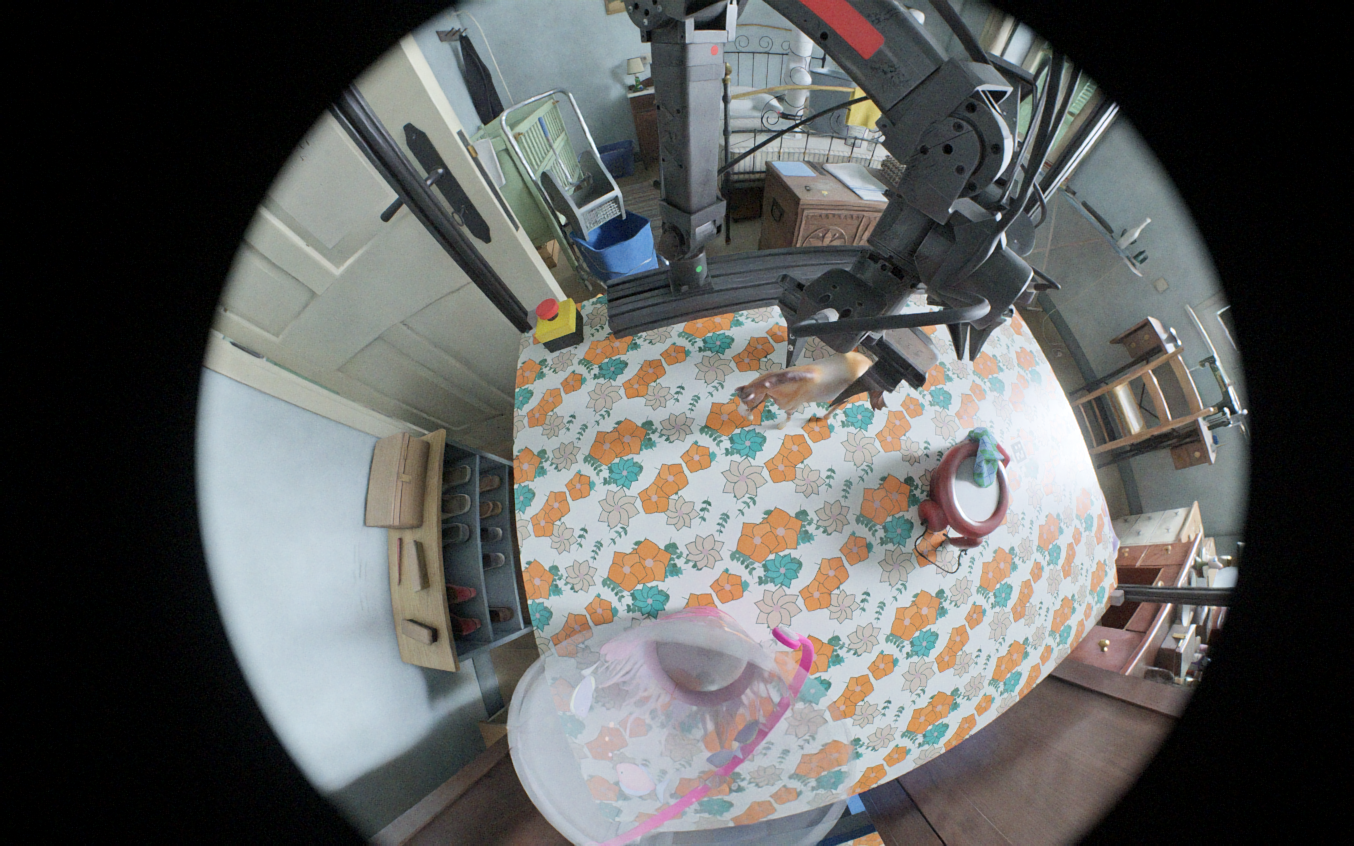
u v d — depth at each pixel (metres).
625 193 1.742
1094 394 0.851
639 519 0.362
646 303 0.412
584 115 1.369
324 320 0.267
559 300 0.547
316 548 0.335
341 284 0.239
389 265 0.279
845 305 0.148
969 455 0.310
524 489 0.375
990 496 0.298
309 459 0.354
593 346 0.440
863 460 0.378
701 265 0.375
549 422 0.403
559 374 0.427
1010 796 0.135
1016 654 0.279
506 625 0.858
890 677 0.293
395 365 0.506
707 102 0.149
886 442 0.384
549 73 0.910
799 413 0.398
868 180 0.880
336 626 0.323
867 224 0.943
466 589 0.690
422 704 0.479
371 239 0.220
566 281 1.442
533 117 0.754
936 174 0.090
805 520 0.358
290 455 0.293
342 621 0.347
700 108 0.152
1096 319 0.996
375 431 0.607
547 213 1.049
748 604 0.330
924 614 0.315
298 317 0.213
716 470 0.378
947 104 0.057
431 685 0.551
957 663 0.288
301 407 0.327
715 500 0.367
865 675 0.296
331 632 0.301
